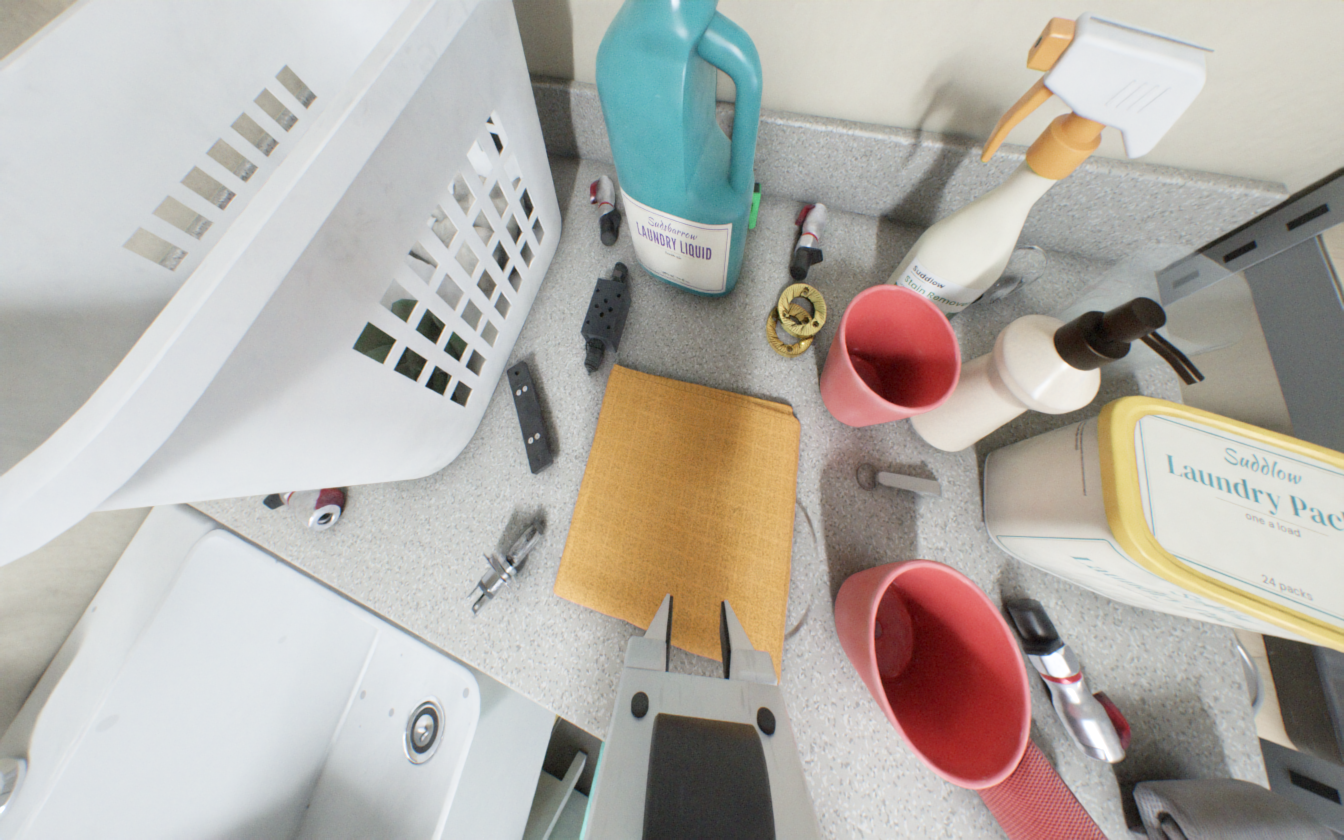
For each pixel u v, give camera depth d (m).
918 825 0.251
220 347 0.149
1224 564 0.189
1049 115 0.307
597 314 0.383
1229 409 0.510
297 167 0.163
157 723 0.387
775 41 0.329
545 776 0.944
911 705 0.243
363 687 0.609
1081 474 0.232
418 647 0.338
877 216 0.424
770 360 0.378
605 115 0.274
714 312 0.405
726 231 0.314
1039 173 0.226
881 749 0.266
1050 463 0.256
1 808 0.322
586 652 0.306
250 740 0.474
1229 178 0.295
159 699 0.386
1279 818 0.204
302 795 0.554
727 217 0.302
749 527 0.313
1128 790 0.247
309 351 0.197
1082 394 0.214
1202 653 0.267
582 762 0.949
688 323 0.403
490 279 0.413
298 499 0.350
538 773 0.557
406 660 0.616
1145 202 0.320
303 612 0.509
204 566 0.402
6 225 0.234
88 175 0.257
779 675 0.276
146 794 0.389
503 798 0.421
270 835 0.519
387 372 0.251
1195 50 0.171
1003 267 0.286
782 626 0.287
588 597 0.304
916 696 0.250
